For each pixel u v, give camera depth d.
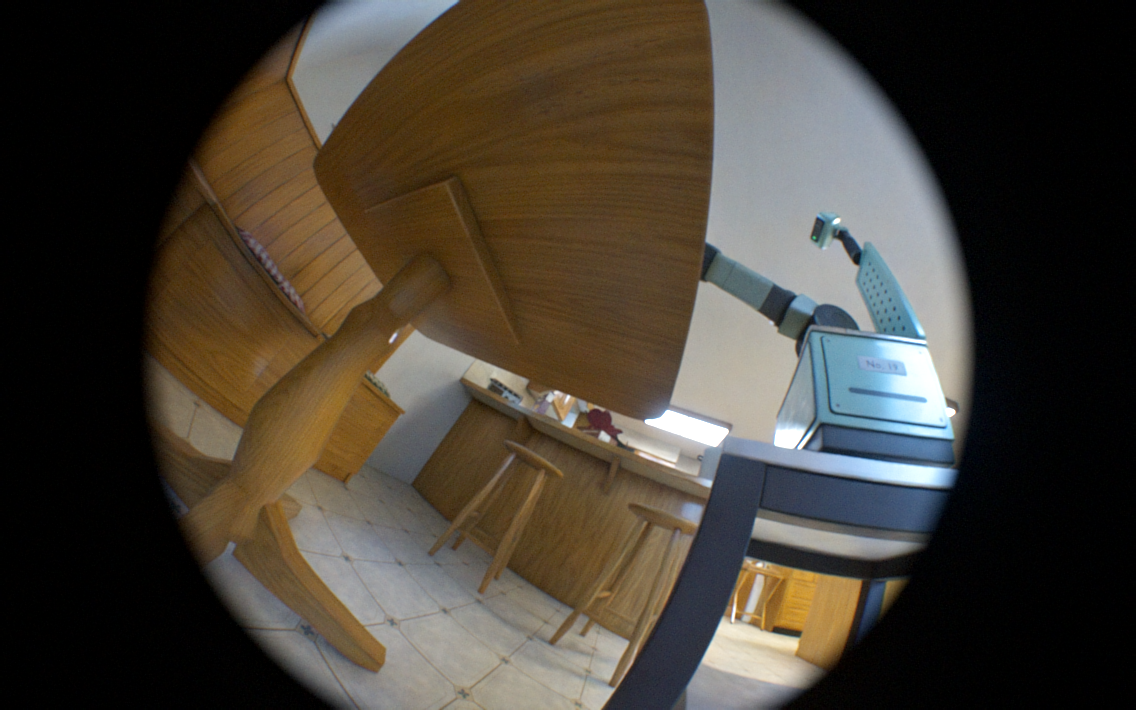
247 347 0.463
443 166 0.284
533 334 0.501
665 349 0.349
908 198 0.546
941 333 0.719
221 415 0.408
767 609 1.686
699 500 1.250
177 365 0.271
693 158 0.162
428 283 0.421
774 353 1.989
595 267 0.306
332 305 0.986
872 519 0.078
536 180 0.249
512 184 0.267
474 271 0.395
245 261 0.408
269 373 0.541
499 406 1.836
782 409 0.380
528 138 0.213
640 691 0.076
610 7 0.091
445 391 1.816
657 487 1.366
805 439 0.234
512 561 1.243
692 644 0.089
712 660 0.692
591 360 0.467
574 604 1.032
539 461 1.051
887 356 0.180
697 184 0.176
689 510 1.231
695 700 0.109
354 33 0.397
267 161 0.506
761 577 2.156
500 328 0.496
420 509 1.308
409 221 0.374
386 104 0.226
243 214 0.508
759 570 1.948
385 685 0.171
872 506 0.083
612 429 1.789
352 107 0.242
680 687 0.070
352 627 0.214
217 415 0.388
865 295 0.324
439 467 1.730
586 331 0.411
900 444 0.127
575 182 0.232
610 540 1.233
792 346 1.819
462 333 0.690
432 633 0.387
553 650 0.549
